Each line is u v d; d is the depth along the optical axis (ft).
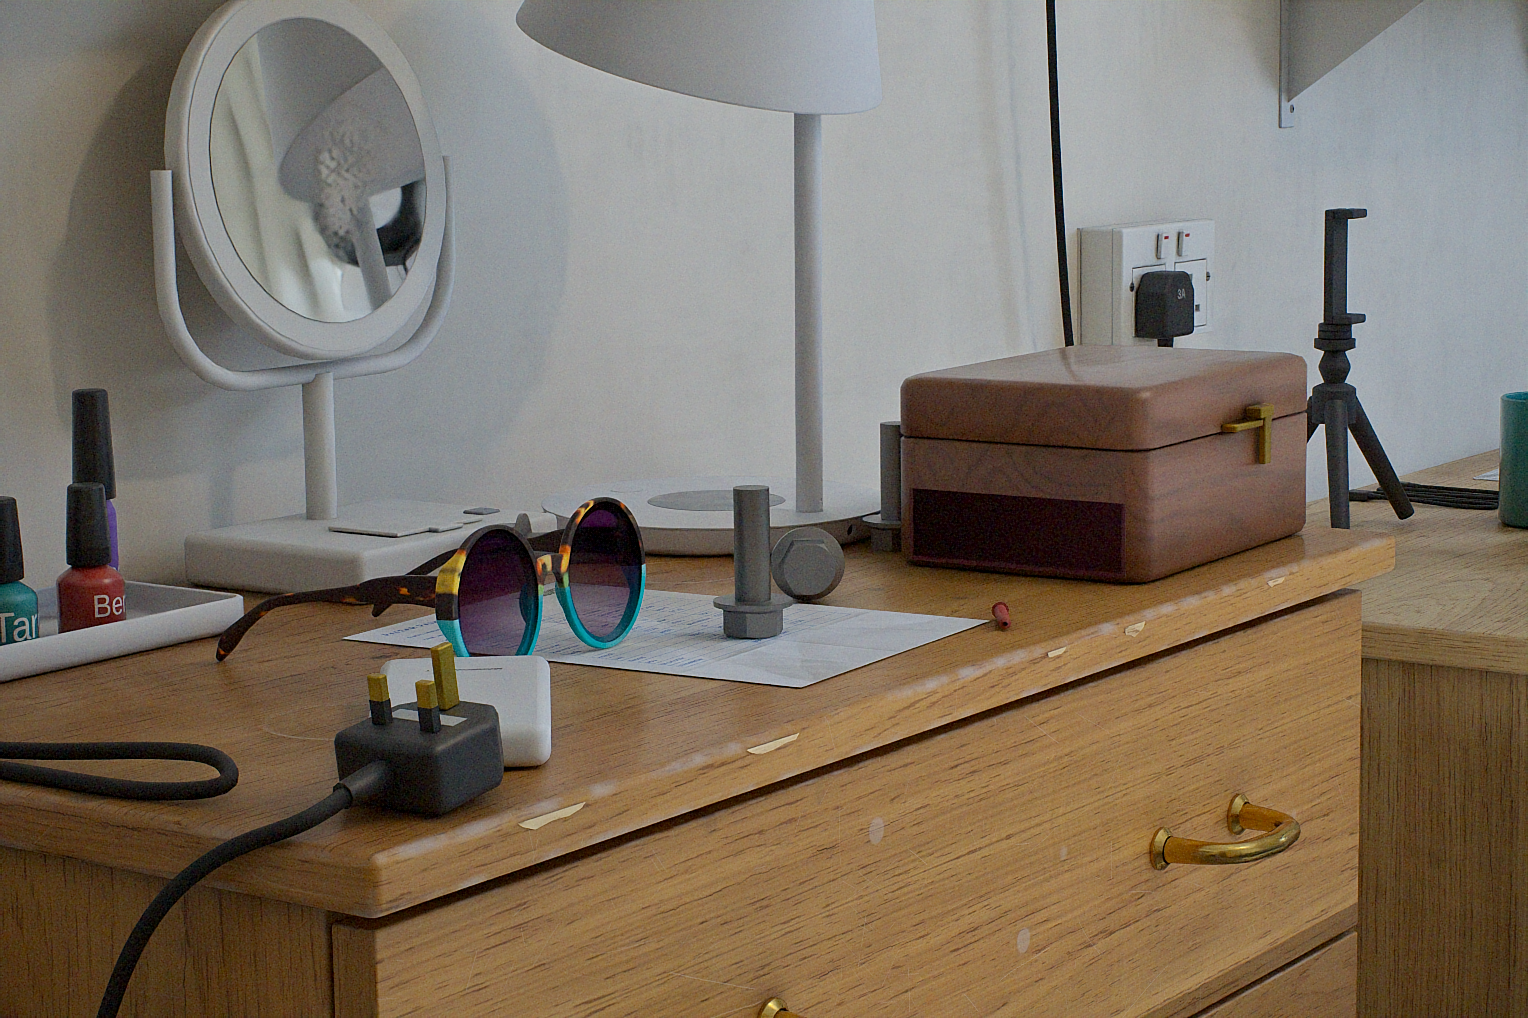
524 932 3.591
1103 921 4.732
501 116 5.735
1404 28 8.950
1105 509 4.906
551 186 5.867
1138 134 7.710
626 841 3.749
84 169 4.920
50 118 4.856
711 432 6.340
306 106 5.066
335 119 5.119
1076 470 4.925
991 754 4.423
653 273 6.143
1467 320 9.477
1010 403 4.975
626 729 3.914
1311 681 5.273
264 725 3.970
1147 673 4.790
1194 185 7.971
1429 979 6.785
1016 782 4.487
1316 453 8.676
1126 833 4.772
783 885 4.018
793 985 4.053
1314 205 8.552
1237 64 8.117
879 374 6.834
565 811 3.563
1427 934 6.774
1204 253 7.771
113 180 4.972
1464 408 9.507
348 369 5.189
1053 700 4.557
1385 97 8.878
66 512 4.473
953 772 4.342
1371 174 8.839
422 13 5.539
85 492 4.449
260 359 5.270
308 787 3.627
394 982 3.412
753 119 6.380
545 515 5.180
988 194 7.152
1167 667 4.842
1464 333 9.465
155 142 5.039
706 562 5.197
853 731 4.045
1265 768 5.152
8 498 4.337
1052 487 4.953
